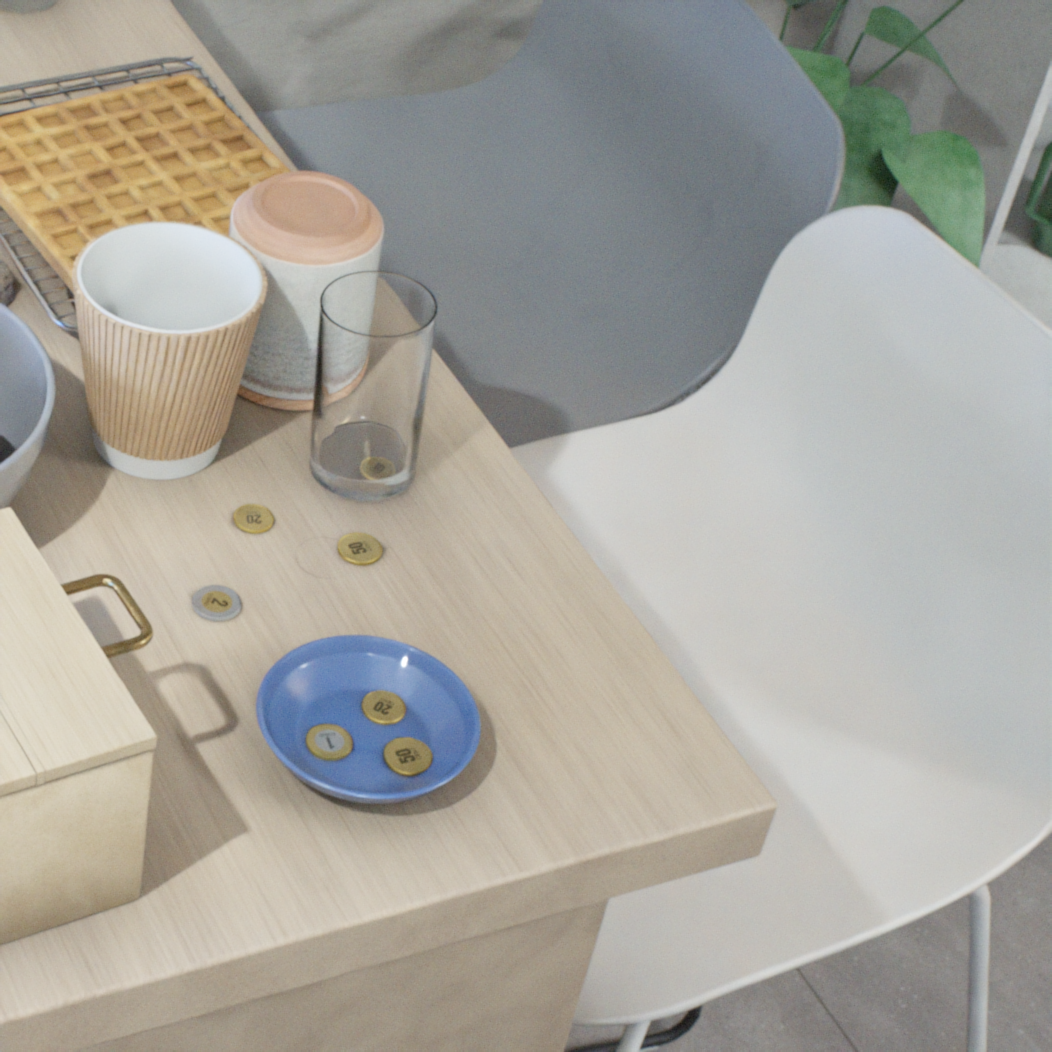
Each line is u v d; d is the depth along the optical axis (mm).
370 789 1163
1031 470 1567
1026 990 2384
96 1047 1155
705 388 1760
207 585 1269
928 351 1631
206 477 1333
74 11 1689
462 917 1141
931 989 2378
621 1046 1471
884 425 1666
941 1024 2347
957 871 1477
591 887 1165
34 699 1050
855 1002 2361
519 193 2012
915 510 1648
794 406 1719
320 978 1131
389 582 1279
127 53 1652
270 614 1256
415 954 1204
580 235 1963
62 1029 1080
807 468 1709
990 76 2838
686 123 1896
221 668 1225
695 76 1888
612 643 1254
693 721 1216
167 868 1127
